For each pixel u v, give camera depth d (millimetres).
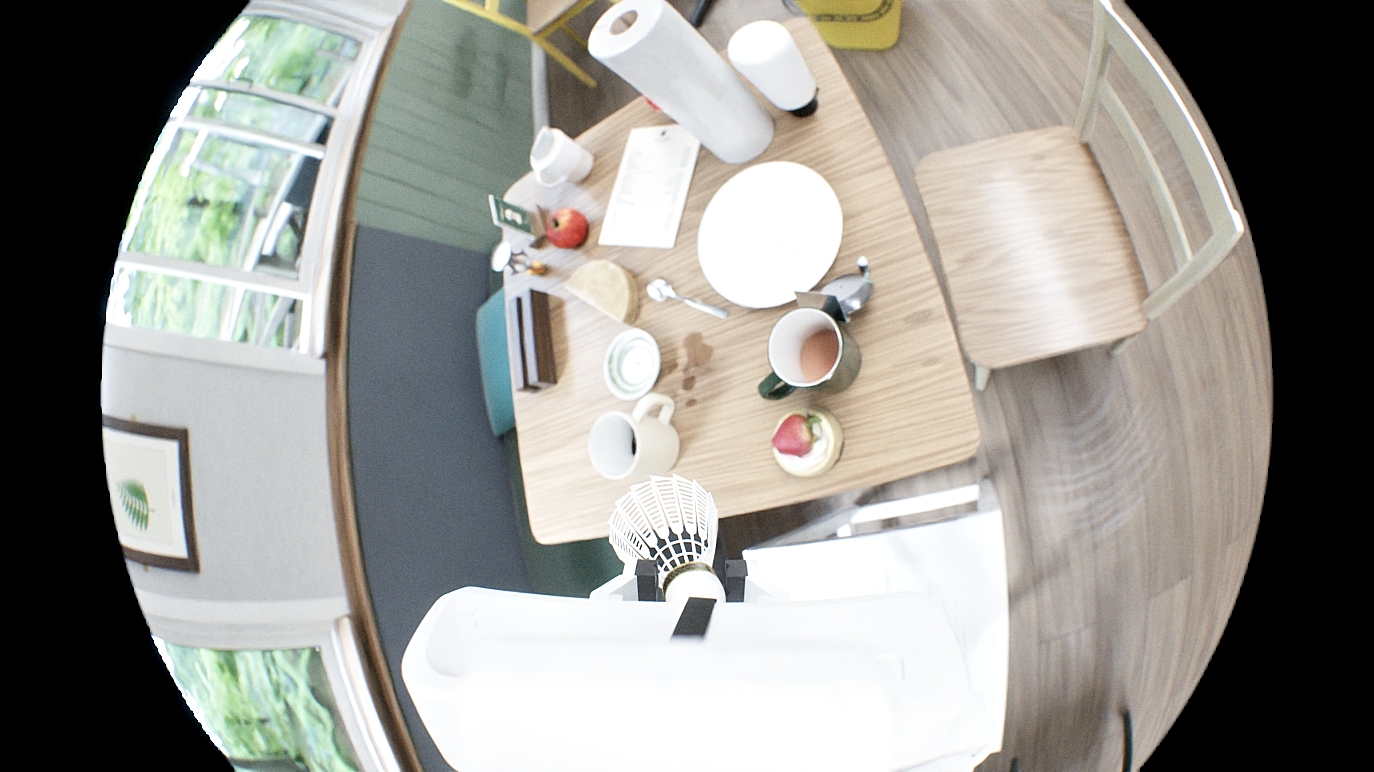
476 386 1344
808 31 628
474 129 1684
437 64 1557
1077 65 912
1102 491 913
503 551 1249
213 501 665
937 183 793
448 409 1251
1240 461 601
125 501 385
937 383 517
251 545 725
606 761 53
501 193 1740
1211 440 701
